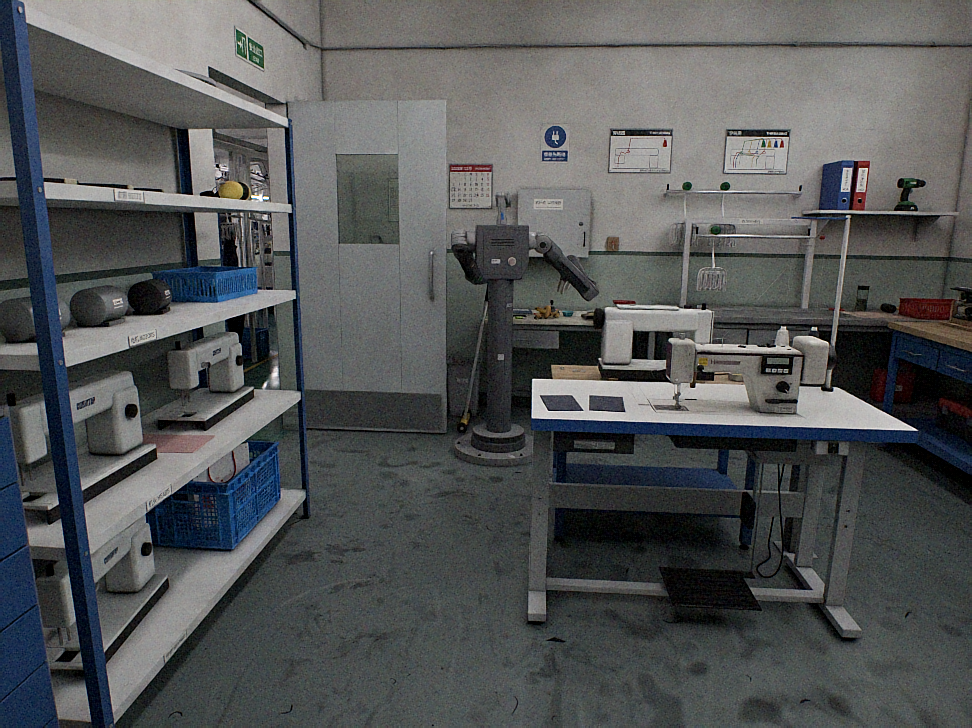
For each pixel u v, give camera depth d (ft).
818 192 14.566
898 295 14.870
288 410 14.159
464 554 8.886
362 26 14.692
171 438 7.363
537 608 7.350
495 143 14.971
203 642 6.920
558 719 5.886
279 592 7.902
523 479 11.563
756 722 5.849
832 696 6.169
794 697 6.166
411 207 13.084
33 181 4.267
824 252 14.822
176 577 7.356
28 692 4.585
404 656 6.746
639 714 5.951
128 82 5.976
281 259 13.475
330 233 13.338
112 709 5.308
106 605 6.504
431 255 13.060
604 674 6.495
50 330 4.467
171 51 8.777
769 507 8.157
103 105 7.125
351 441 13.513
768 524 9.849
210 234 10.032
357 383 13.959
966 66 13.758
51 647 5.835
